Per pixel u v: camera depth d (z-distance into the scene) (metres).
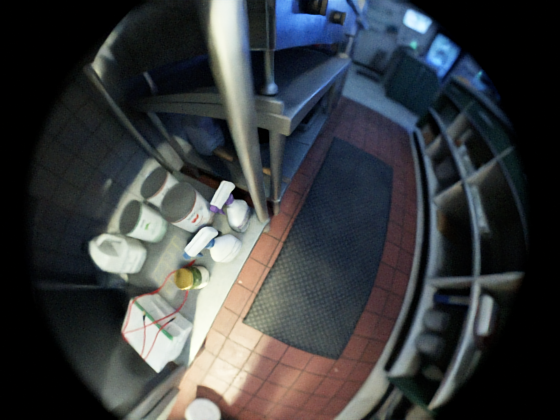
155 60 0.143
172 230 0.562
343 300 0.641
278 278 0.684
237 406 0.405
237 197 0.837
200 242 0.284
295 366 0.525
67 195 0.198
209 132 0.576
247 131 0.168
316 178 0.879
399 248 0.735
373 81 1.831
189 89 0.267
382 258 0.718
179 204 0.414
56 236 0.167
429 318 0.464
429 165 0.862
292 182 0.874
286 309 0.632
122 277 0.436
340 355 0.532
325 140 1.016
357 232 0.764
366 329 0.582
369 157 0.967
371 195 0.848
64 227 0.203
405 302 0.616
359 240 0.748
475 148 0.452
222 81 0.099
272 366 0.525
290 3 0.059
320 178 0.879
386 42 1.361
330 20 0.138
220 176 0.657
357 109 1.252
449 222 0.651
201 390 0.431
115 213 0.452
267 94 0.217
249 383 0.479
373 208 0.817
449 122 0.593
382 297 0.640
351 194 0.846
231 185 0.348
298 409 0.402
